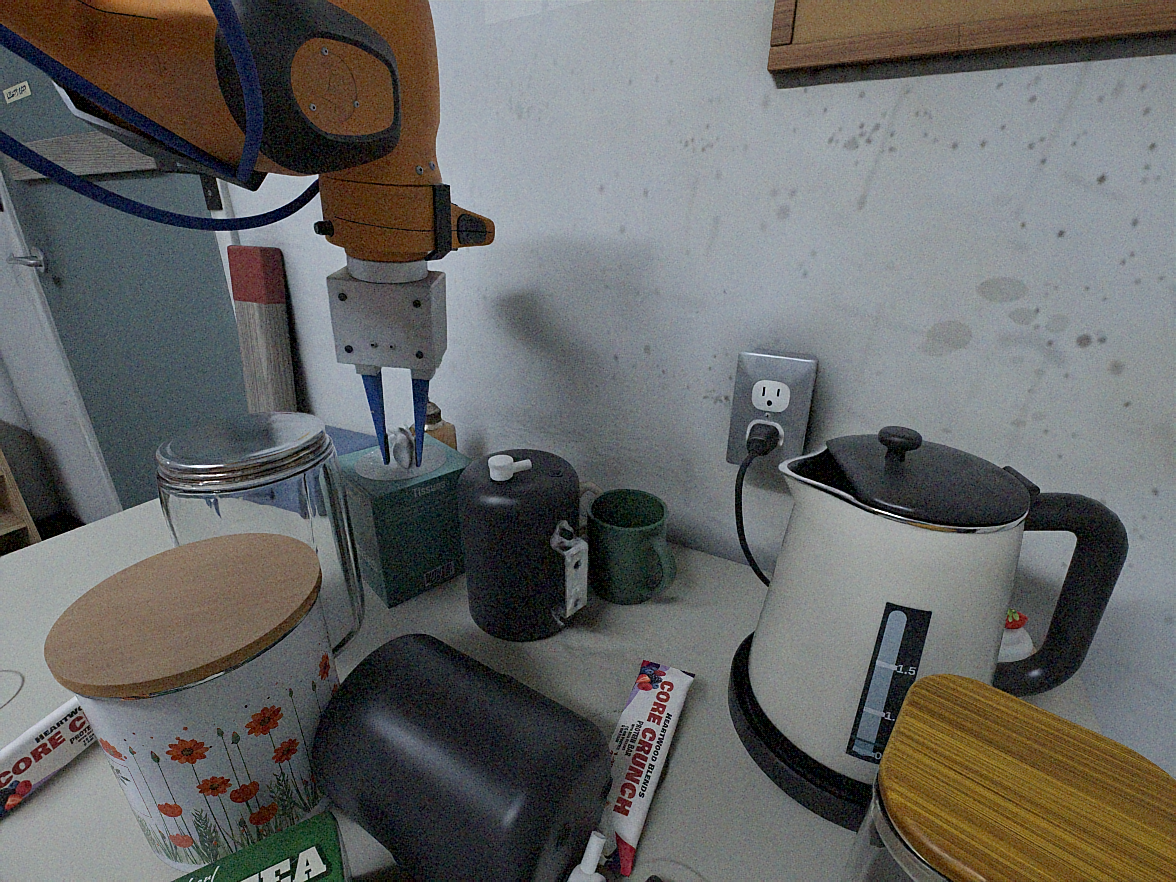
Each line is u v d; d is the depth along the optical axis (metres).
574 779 0.269
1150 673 0.455
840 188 0.451
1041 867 0.179
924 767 0.213
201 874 0.255
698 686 0.443
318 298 0.831
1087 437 0.424
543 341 0.651
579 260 0.591
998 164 0.397
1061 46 0.360
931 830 0.190
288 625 0.284
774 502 0.573
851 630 0.316
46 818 0.338
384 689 0.308
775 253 0.492
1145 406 0.401
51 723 0.357
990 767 0.213
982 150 0.398
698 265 0.530
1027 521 0.320
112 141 0.943
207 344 1.045
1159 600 0.435
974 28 0.367
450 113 0.609
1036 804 0.199
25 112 1.103
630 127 0.518
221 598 0.296
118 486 1.561
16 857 0.316
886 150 0.427
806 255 0.480
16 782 0.340
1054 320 0.410
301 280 0.837
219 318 0.993
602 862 0.315
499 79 0.567
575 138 0.548
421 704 0.298
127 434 1.397
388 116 0.324
